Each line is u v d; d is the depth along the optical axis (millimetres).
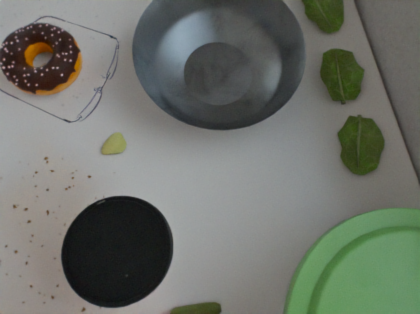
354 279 300
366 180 466
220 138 472
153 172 456
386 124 489
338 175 466
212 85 486
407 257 307
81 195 443
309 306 299
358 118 484
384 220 323
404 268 304
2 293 410
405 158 477
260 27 488
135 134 468
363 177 467
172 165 459
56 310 407
